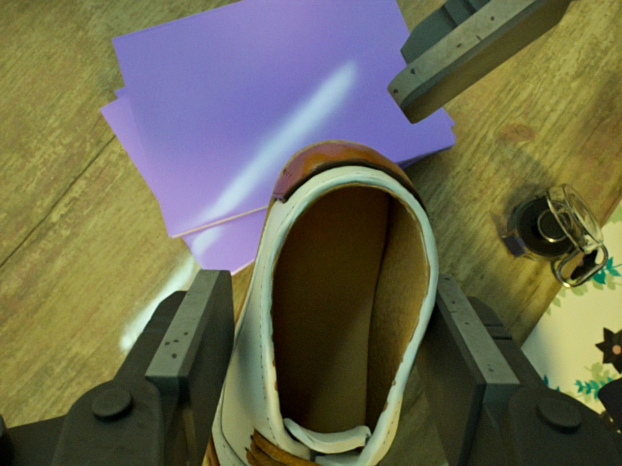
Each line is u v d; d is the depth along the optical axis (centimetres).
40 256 34.8
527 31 8.4
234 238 31.5
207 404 7.7
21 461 5.5
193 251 31.3
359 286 12.6
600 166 36.7
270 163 31.6
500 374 6.5
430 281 8.0
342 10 33.9
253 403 8.2
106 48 38.1
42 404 32.8
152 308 34.2
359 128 32.2
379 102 32.5
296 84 32.7
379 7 34.0
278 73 32.9
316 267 12.5
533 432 5.4
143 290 34.4
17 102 37.1
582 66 38.3
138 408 5.7
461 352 6.9
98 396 5.6
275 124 32.1
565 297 35.0
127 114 33.1
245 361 8.9
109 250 35.0
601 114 37.5
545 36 38.8
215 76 32.8
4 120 36.8
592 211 36.0
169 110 32.2
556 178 36.5
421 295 8.3
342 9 33.9
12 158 36.2
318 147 10.5
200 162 31.5
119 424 5.4
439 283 9.0
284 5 33.9
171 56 33.0
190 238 31.5
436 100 9.4
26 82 37.4
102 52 38.0
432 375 8.5
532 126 37.3
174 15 38.7
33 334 33.7
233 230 31.6
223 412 10.5
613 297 35.0
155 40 33.2
